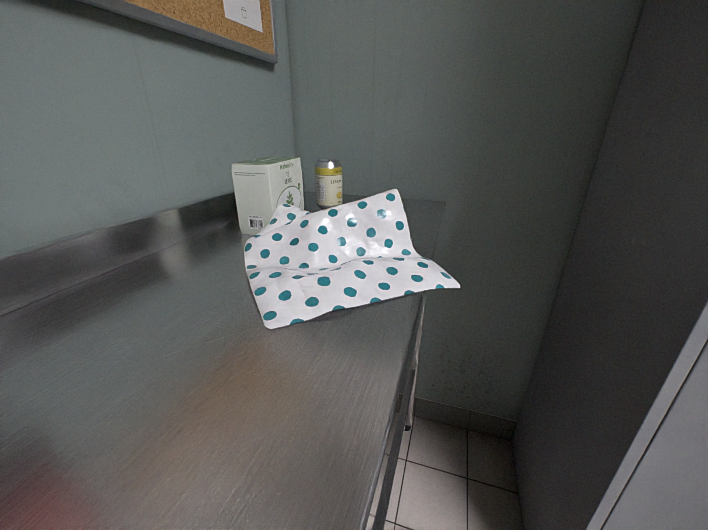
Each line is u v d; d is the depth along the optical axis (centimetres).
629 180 59.7
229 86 67.7
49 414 23.2
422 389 120.3
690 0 49.2
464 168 86.1
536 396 94.9
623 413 51.9
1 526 16.7
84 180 43.8
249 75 73.4
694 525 51.2
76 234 41.6
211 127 64.4
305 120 93.9
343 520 17.1
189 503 17.8
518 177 83.1
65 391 25.2
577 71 71.4
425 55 78.7
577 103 73.6
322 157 96.7
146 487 18.6
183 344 30.6
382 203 50.6
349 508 17.6
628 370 52.1
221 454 20.5
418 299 38.7
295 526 16.8
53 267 38.7
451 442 116.1
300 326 33.4
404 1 75.8
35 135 38.1
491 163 83.7
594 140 75.3
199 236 59.6
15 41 35.4
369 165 93.4
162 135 54.2
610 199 66.0
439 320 106.5
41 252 37.4
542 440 85.4
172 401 24.3
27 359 28.5
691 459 46.9
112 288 40.8
